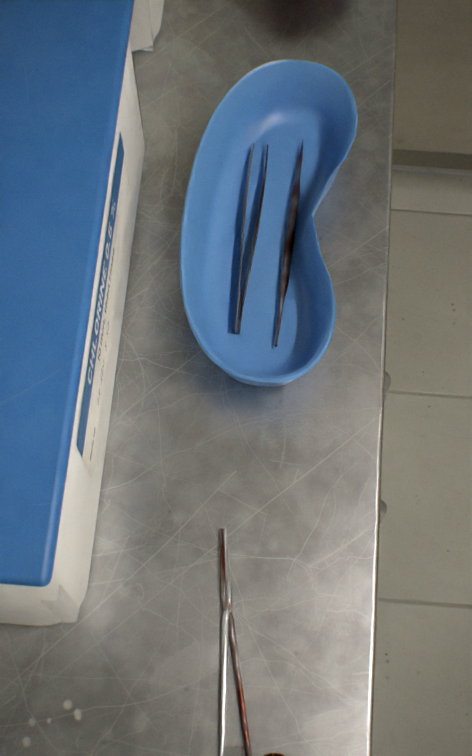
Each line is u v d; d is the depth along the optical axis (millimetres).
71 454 494
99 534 587
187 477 598
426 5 1271
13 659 563
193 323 589
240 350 624
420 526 1510
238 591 576
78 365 467
